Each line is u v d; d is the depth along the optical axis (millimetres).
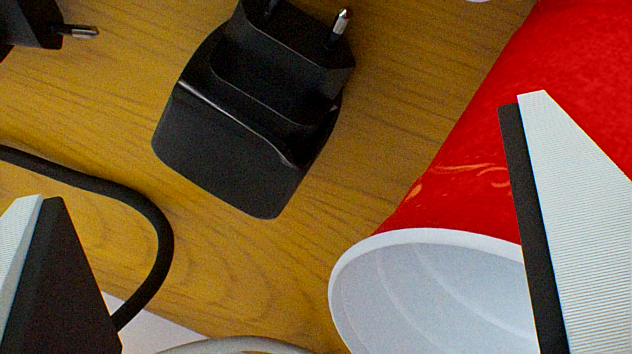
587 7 324
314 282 538
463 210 284
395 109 438
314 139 423
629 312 93
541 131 119
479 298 344
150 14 456
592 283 97
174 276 583
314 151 419
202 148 428
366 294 323
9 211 130
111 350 137
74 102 516
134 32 467
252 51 405
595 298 95
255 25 397
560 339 99
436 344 337
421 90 426
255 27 397
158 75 480
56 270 126
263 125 416
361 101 443
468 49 403
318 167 480
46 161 551
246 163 423
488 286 346
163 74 478
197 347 530
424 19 402
